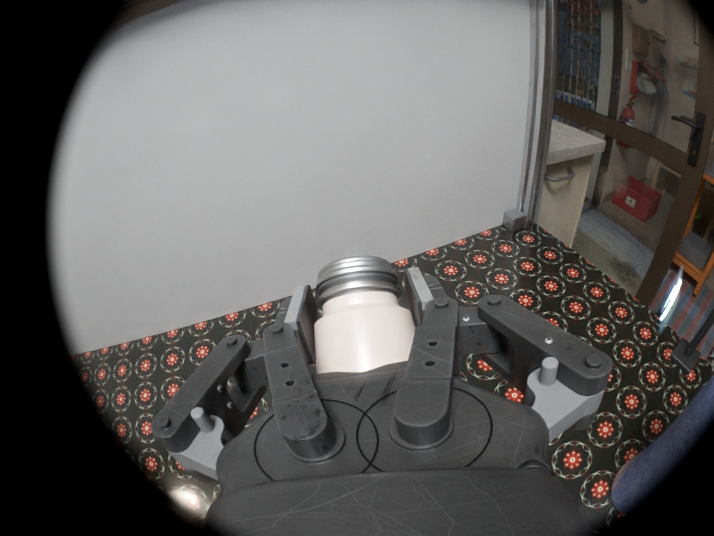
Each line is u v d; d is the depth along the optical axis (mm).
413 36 451
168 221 404
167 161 367
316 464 57
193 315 495
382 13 411
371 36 424
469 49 503
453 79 520
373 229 596
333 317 130
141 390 356
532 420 63
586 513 219
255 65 370
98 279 361
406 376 78
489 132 610
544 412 71
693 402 170
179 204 404
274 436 65
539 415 66
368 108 482
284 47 377
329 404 77
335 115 463
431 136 557
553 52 534
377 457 59
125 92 282
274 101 410
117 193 337
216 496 243
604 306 520
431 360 83
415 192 599
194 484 248
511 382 104
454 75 517
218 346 103
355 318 128
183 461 58
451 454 58
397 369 90
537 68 567
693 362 355
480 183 663
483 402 72
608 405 354
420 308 128
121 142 311
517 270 622
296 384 77
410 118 522
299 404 67
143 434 286
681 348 388
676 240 1013
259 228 490
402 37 445
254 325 514
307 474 54
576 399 72
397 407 65
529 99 609
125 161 327
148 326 451
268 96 402
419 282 143
